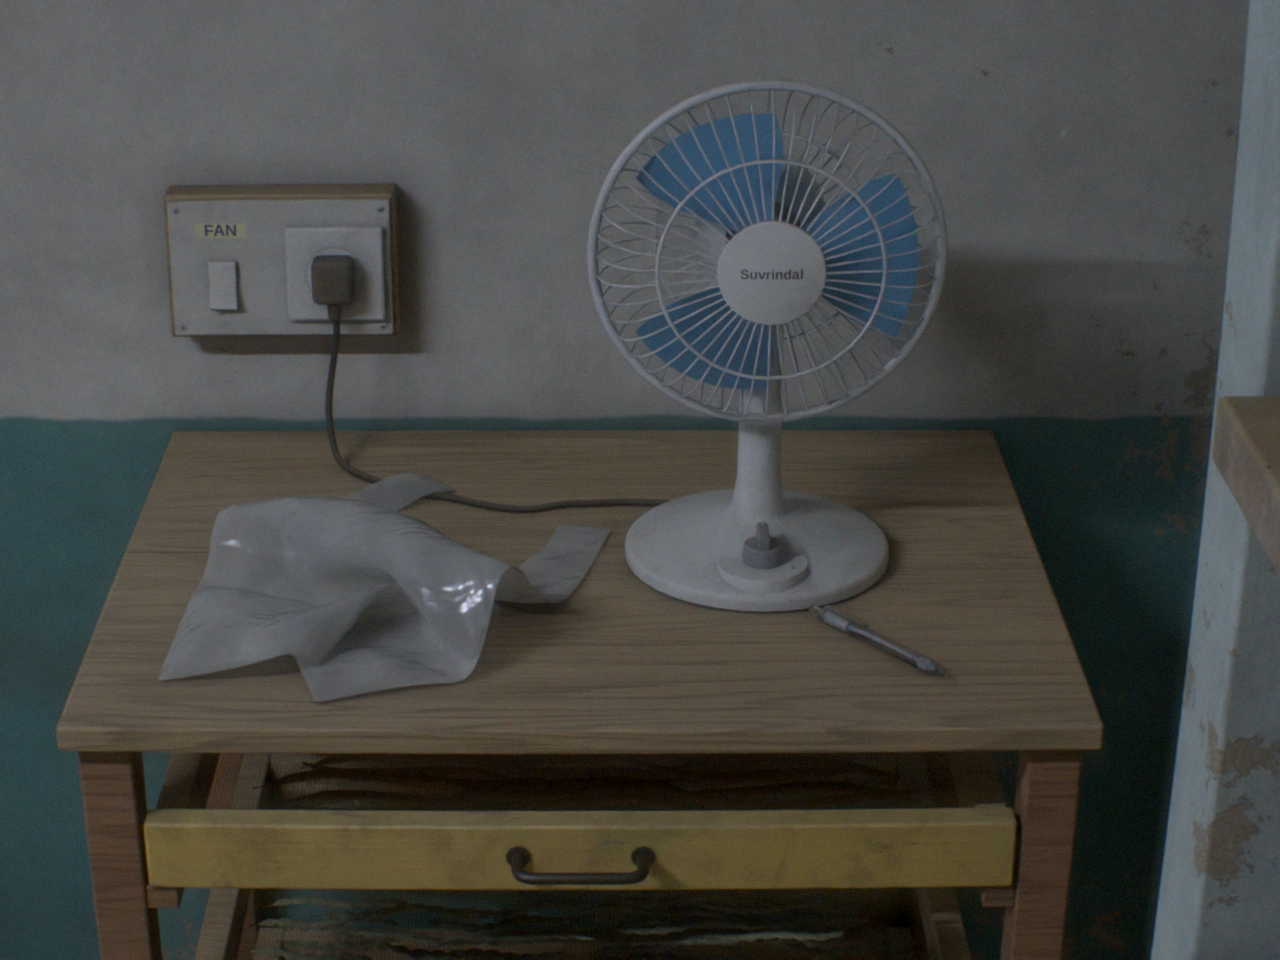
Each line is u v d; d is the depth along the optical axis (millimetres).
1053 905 1821
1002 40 2114
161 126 2135
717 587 1913
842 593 1922
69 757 2383
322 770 1936
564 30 2107
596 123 2140
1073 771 1776
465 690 1793
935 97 2133
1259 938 1306
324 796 1903
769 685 1802
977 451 2204
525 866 1797
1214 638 1263
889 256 1825
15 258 2181
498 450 2202
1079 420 2255
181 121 2134
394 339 2217
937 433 2242
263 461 2178
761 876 1802
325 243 2127
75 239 2175
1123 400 2247
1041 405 2248
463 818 1793
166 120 2133
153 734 1738
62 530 2287
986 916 2467
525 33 2108
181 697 1779
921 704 1775
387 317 2164
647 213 2173
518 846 1789
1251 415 1155
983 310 2212
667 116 1815
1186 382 2241
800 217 1896
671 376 2234
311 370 2227
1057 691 1792
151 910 1831
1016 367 2234
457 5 2097
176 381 2230
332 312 2131
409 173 2156
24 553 2296
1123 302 2210
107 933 1823
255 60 2114
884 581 1961
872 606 1920
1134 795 2413
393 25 2103
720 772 1927
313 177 2156
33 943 2470
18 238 2174
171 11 2095
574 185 2162
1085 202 2172
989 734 1745
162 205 2164
